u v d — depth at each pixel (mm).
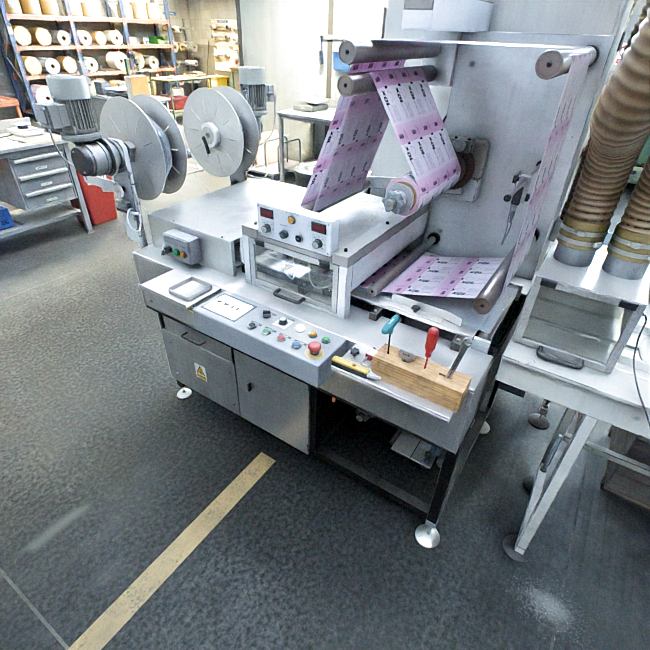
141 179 1817
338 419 2057
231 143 2037
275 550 1704
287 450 2108
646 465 1708
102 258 3754
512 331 1651
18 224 3813
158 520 1793
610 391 1151
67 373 2522
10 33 7746
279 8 5412
